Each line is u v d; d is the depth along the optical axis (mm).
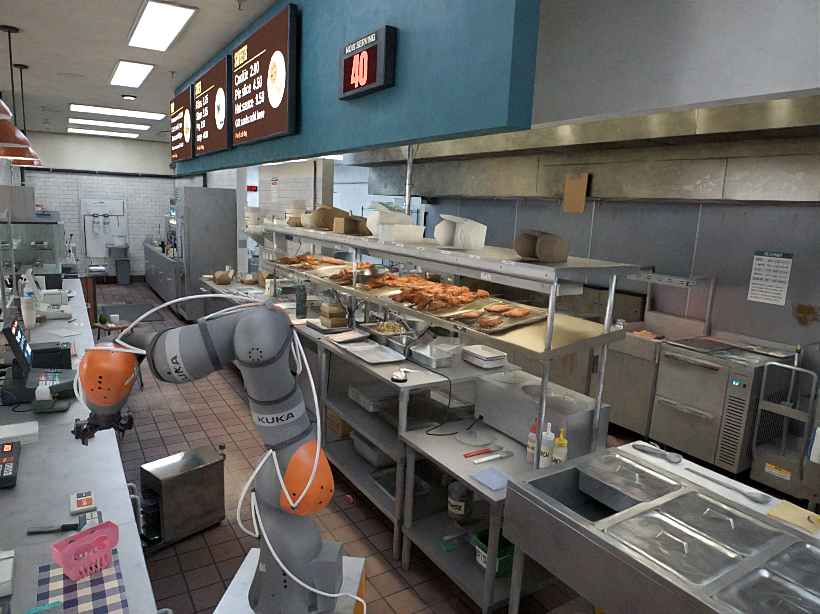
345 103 2498
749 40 1787
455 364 3108
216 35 3882
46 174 10609
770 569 1560
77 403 2472
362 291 3537
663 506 1889
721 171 3547
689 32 1957
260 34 3208
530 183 5005
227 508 3332
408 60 2039
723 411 3853
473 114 1745
